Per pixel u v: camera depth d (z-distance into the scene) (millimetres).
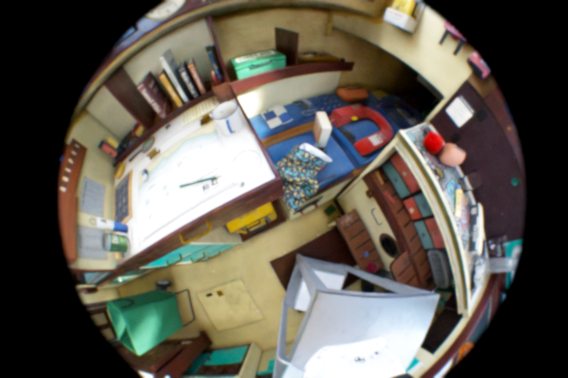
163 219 329
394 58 752
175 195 351
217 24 336
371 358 143
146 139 429
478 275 188
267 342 822
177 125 443
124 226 293
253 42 532
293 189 681
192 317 844
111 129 332
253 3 202
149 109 420
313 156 571
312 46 656
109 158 337
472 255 252
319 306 222
